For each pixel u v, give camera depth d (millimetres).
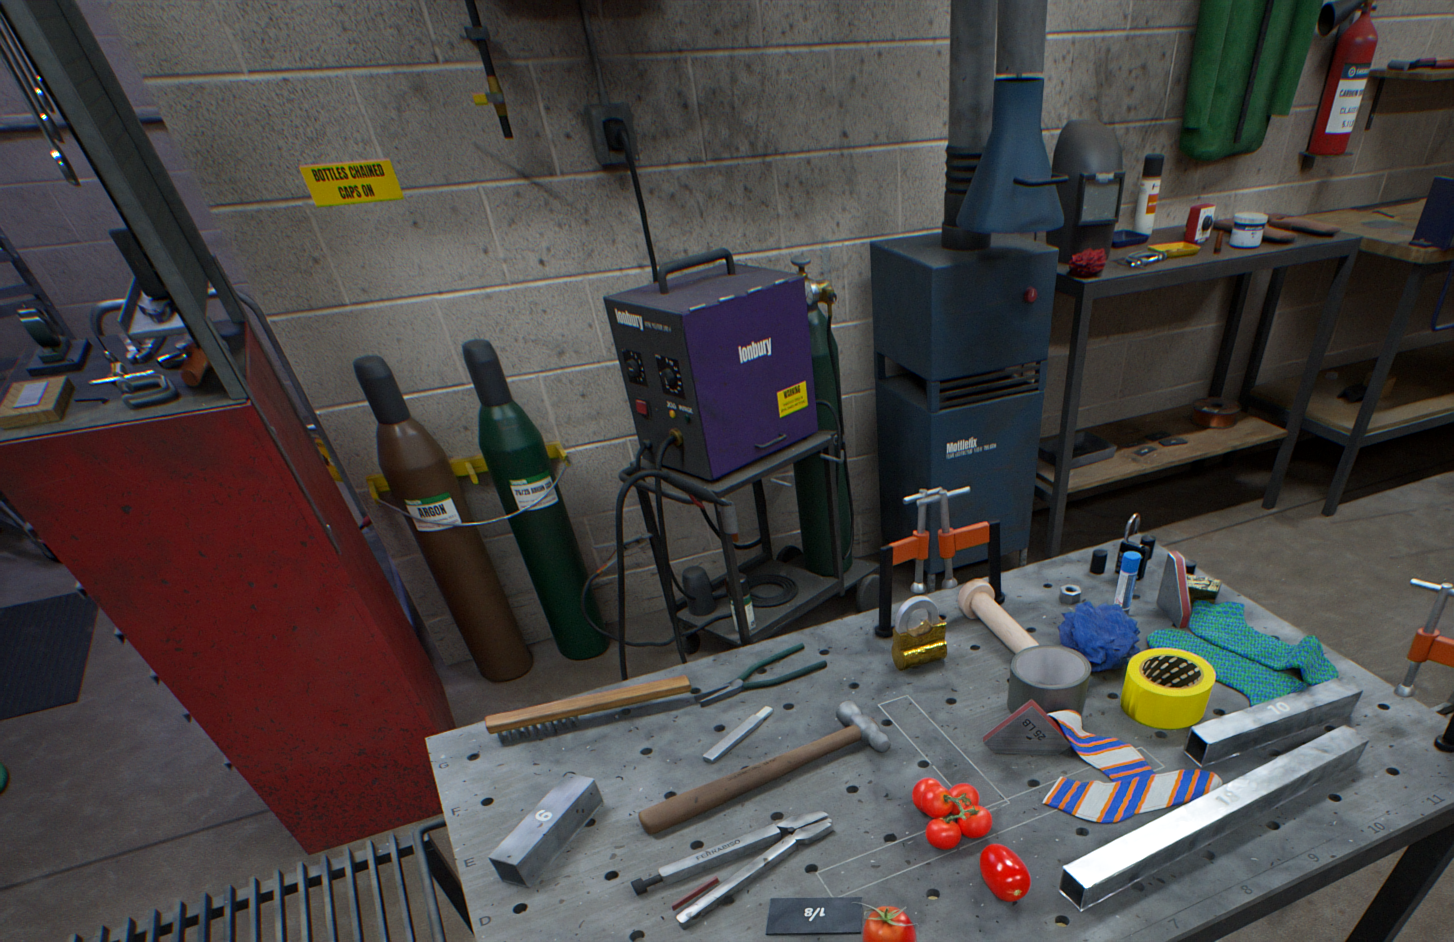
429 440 2185
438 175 1971
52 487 1465
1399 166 3197
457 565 2374
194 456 1527
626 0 1925
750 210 2308
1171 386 3380
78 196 3528
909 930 751
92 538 1536
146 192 1551
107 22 3275
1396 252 2784
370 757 2060
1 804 2310
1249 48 2546
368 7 1753
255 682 1826
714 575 2986
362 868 1140
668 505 2744
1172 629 1203
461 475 2381
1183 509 3464
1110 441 3181
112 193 1292
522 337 2257
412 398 2232
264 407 1635
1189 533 3317
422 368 2199
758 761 1022
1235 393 3563
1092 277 2445
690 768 1015
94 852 2176
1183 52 2563
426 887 938
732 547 2271
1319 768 946
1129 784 976
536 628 2809
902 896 869
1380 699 1090
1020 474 2803
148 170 1658
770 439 2249
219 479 1565
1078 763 1011
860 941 829
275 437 1581
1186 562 1281
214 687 1794
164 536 1583
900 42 2219
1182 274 2539
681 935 838
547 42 1910
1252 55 2563
